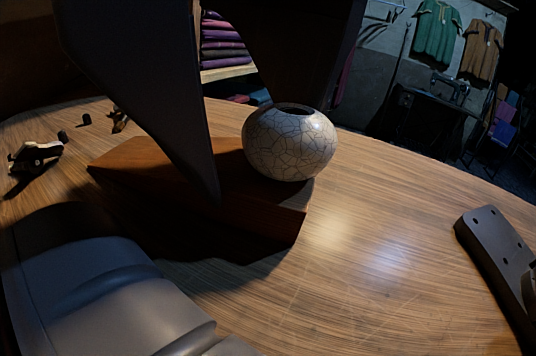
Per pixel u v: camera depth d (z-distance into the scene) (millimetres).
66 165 122
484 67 1215
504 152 3151
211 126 195
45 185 101
